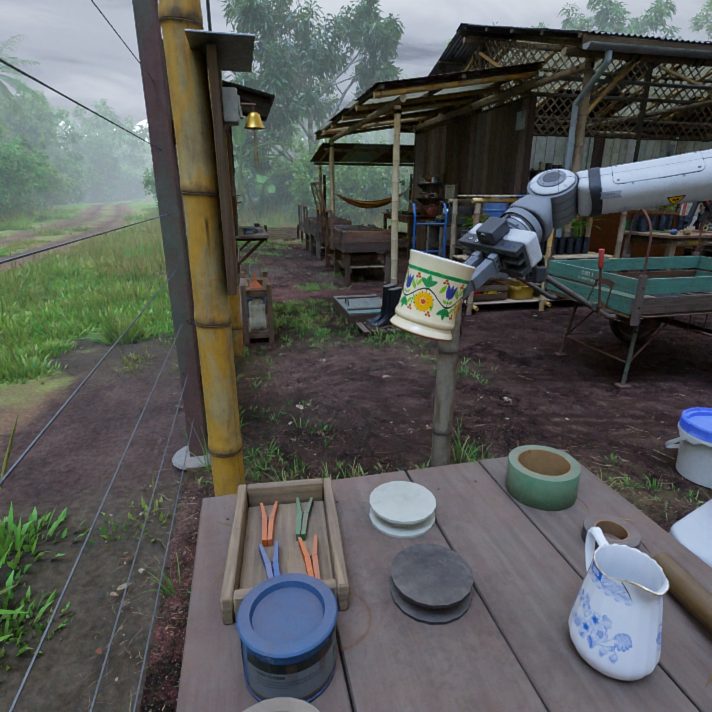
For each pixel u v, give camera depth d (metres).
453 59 8.429
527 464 0.733
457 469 0.759
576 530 0.622
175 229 1.952
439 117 9.168
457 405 2.877
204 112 1.124
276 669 0.390
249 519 0.629
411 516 0.608
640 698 0.415
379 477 0.737
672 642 0.467
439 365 2.057
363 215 18.525
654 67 9.145
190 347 2.117
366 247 6.648
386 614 0.497
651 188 0.652
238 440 1.416
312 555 0.552
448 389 2.072
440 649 0.459
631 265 3.782
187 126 1.118
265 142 20.080
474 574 0.550
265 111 4.003
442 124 9.283
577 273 3.316
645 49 5.021
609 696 0.416
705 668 0.441
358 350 3.877
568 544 0.597
